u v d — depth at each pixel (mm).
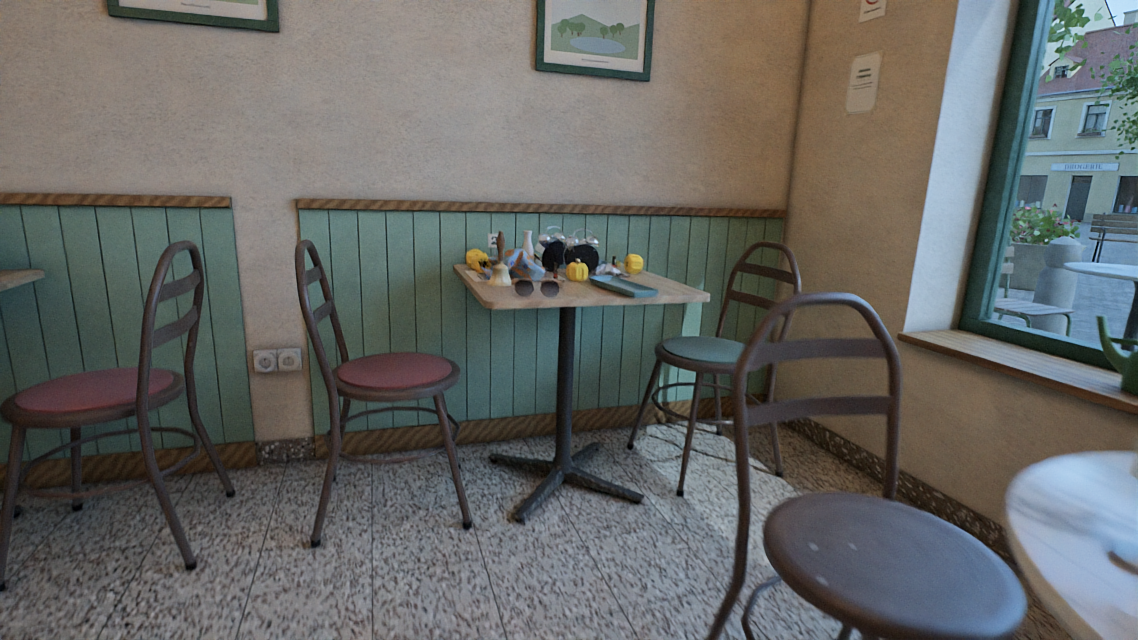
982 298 2014
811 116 2410
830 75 2300
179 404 1967
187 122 1800
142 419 1434
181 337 1926
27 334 1781
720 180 2443
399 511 1849
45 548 1592
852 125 2206
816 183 2400
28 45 1634
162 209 1821
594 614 1437
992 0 1821
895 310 2056
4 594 1413
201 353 1952
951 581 904
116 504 1819
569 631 1379
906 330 2029
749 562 1659
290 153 1912
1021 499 605
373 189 2019
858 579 903
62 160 1721
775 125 2466
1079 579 479
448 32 1979
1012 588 888
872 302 2151
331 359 2093
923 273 1993
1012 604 852
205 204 1843
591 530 1787
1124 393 1450
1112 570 492
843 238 2273
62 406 1407
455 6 1967
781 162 2518
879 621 816
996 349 1832
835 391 2345
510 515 1851
